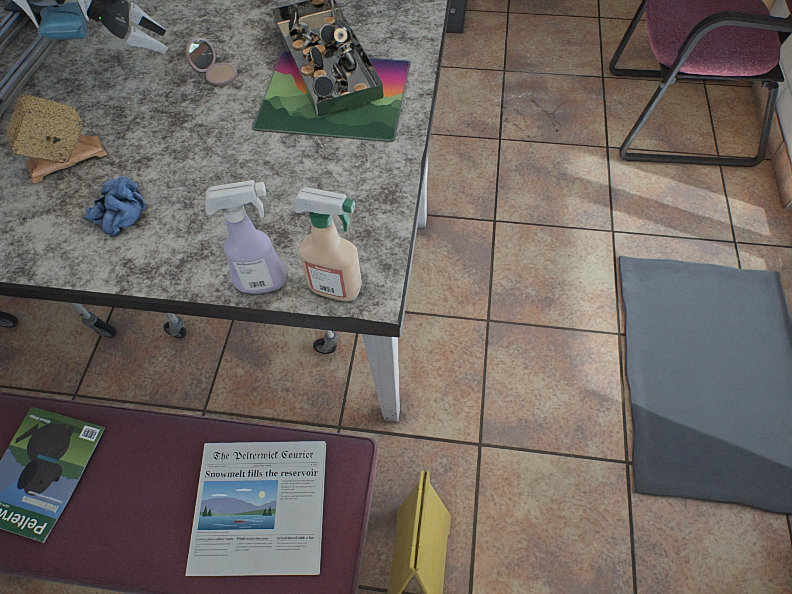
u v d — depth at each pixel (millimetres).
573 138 2582
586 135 2590
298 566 1318
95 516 1392
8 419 1517
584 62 2837
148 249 1199
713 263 2231
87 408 1533
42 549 1356
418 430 1928
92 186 1290
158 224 1231
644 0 2470
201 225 1227
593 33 2948
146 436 1488
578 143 2566
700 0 2301
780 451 1857
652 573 1695
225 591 1307
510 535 1757
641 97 2704
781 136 2420
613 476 1838
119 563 1339
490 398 1979
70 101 1433
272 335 2121
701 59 2139
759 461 1843
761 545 1726
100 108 1417
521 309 2151
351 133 1348
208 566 1325
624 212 2366
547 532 1759
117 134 1371
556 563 1715
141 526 1382
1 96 1404
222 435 1483
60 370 2071
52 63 1508
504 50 2898
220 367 2062
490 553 1733
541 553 1730
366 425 1941
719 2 2292
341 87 1414
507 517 1783
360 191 1263
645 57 2845
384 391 1744
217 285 1150
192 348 2103
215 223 1229
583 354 2053
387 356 1549
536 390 1989
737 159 2465
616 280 2206
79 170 1315
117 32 1279
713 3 2292
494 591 1682
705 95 2700
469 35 2964
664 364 2019
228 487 1404
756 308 2121
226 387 2023
